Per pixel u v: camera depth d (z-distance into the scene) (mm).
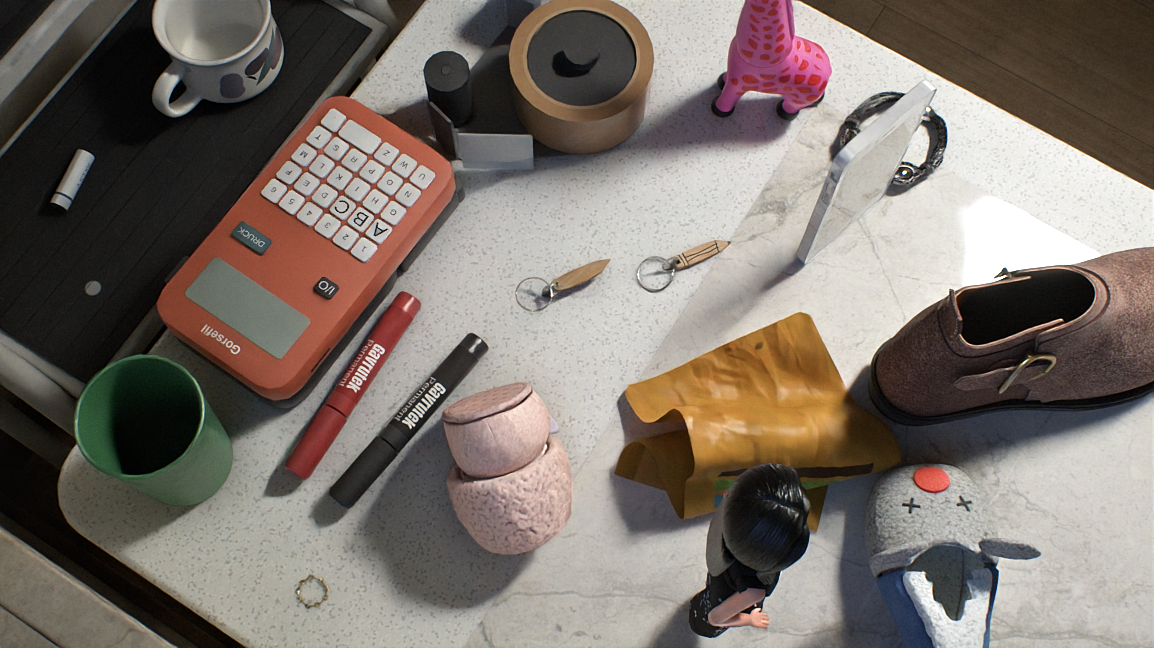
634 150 982
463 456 830
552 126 946
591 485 898
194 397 862
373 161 924
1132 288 852
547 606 871
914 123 855
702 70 1004
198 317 887
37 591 690
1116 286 840
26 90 1332
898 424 914
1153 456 908
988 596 823
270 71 1111
